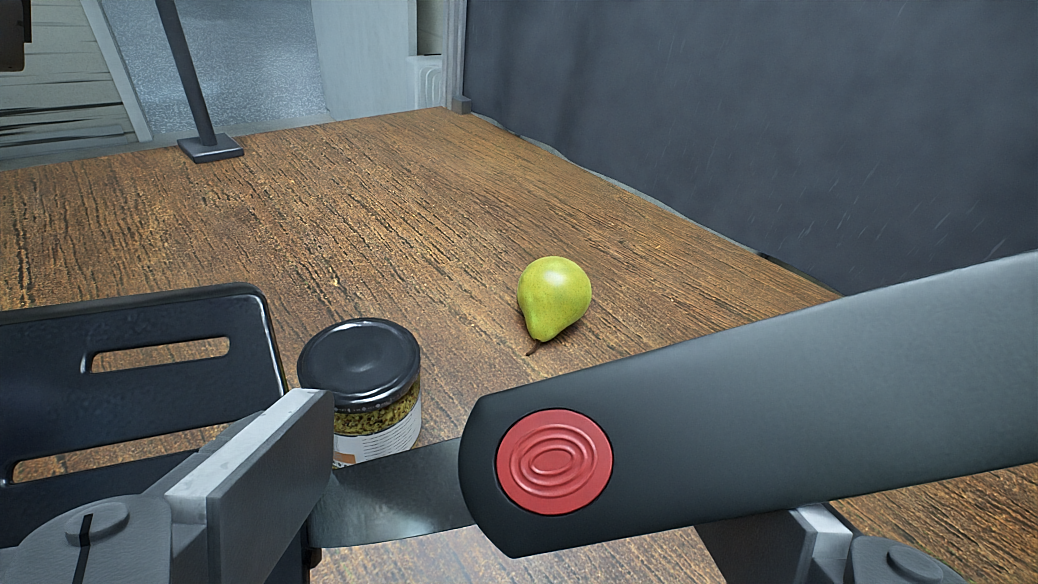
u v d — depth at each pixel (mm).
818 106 496
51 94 1810
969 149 427
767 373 67
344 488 91
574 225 588
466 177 651
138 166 544
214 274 417
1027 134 397
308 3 5255
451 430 326
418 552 261
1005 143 408
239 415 115
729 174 590
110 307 122
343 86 2382
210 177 548
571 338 420
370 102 2224
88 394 113
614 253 549
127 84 1945
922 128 450
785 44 495
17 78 1725
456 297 442
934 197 457
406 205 565
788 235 577
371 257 472
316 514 99
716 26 542
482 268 485
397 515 83
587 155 729
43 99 1802
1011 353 59
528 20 710
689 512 67
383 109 2152
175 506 55
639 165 684
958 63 416
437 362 374
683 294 503
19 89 1743
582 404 75
